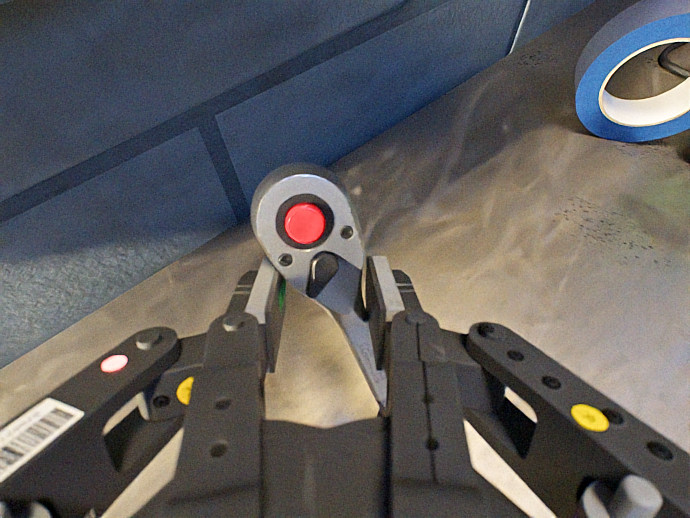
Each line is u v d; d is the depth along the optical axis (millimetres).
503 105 402
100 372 77
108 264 279
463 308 277
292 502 55
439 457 56
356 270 122
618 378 247
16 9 161
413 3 314
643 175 343
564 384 76
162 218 285
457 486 51
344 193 113
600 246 303
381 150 370
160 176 261
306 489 57
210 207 311
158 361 82
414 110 419
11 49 168
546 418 73
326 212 111
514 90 416
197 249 312
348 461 61
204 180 288
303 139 331
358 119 364
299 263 116
